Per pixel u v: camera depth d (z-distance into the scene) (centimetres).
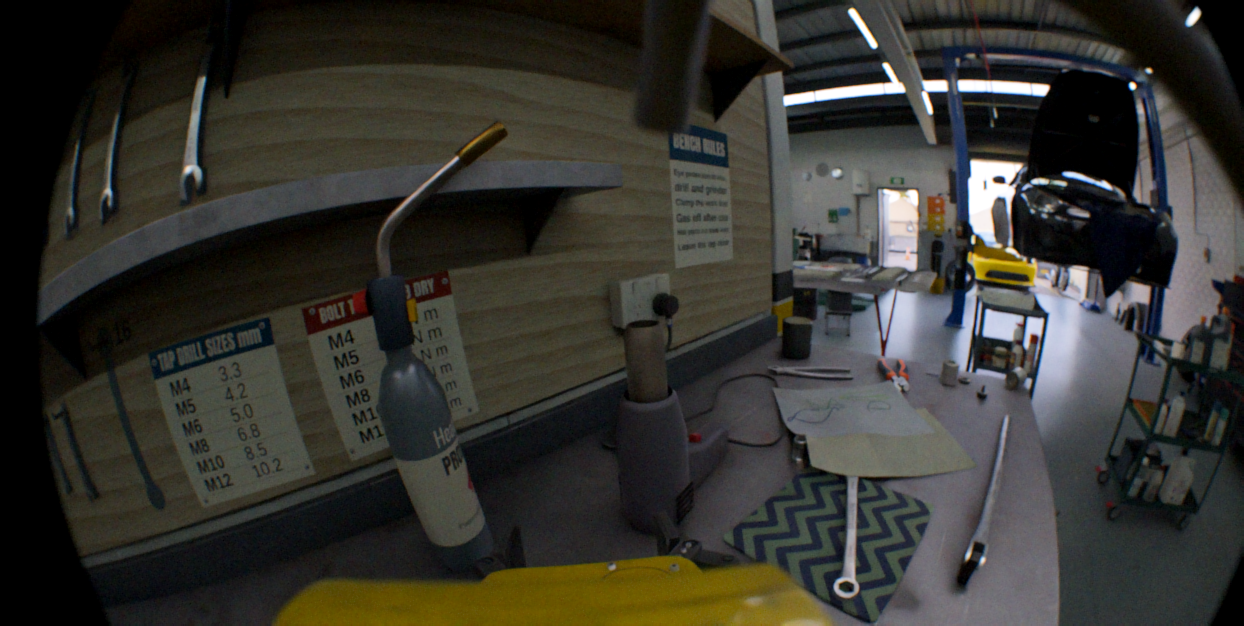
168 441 15.8
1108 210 136.2
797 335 93.3
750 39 56.6
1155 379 154.6
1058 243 177.5
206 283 20.6
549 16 44.7
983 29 280.4
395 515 41.4
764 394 77.6
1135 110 92.8
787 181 110.1
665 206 71.4
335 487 36.5
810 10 371.3
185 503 16.5
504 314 51.3
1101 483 99.3
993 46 326.4
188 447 18.3
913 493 42.0
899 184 744.2
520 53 44.7
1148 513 59.4
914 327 413.4
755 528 41.1
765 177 97.4
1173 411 51.3
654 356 37.8
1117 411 146.5
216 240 17.0
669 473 39.3
